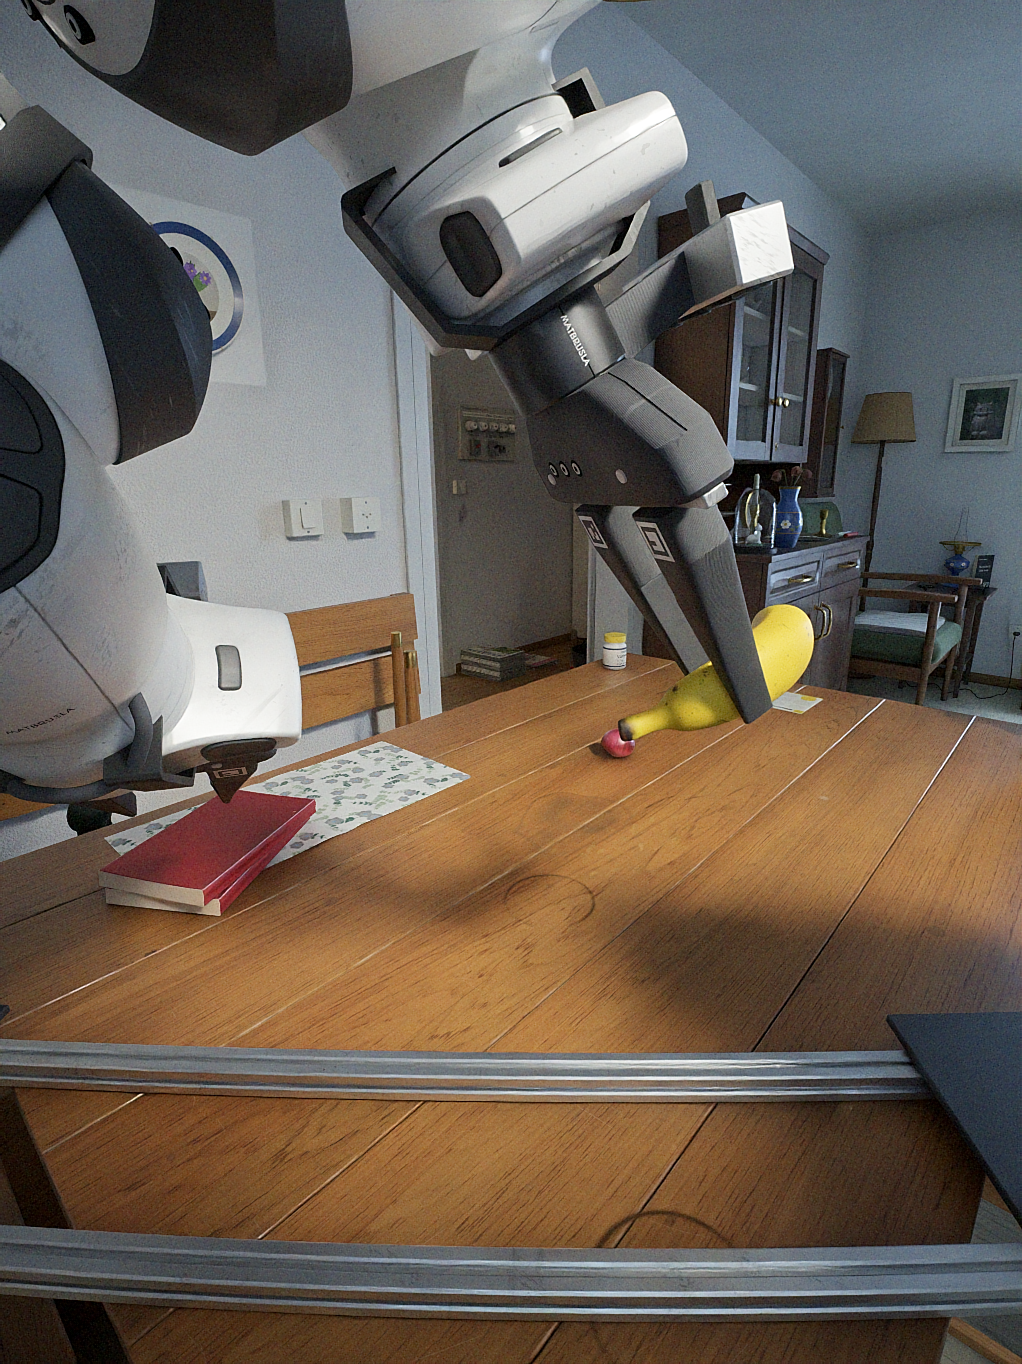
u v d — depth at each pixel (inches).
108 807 16.76
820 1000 18.53
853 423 151.76
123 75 5.09
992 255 127.79
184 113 5.37
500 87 7.98
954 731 38.23
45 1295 11.52
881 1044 16.97
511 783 32.65
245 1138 14.77
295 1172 14.00
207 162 44.55
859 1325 11.08
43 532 6.08
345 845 27.20
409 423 60.57
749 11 71.42
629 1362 10.71
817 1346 10.82
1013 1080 14.57
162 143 42.34
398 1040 17.49
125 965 20.33
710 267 9.81
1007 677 142.08
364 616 59.02
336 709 58.43
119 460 10.33
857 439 140.09
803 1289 11.00
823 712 41.81
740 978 19.47
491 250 7.39
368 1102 15.67
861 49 77.71
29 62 36.52
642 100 7.03
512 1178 13.85
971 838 26.74
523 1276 11.34
